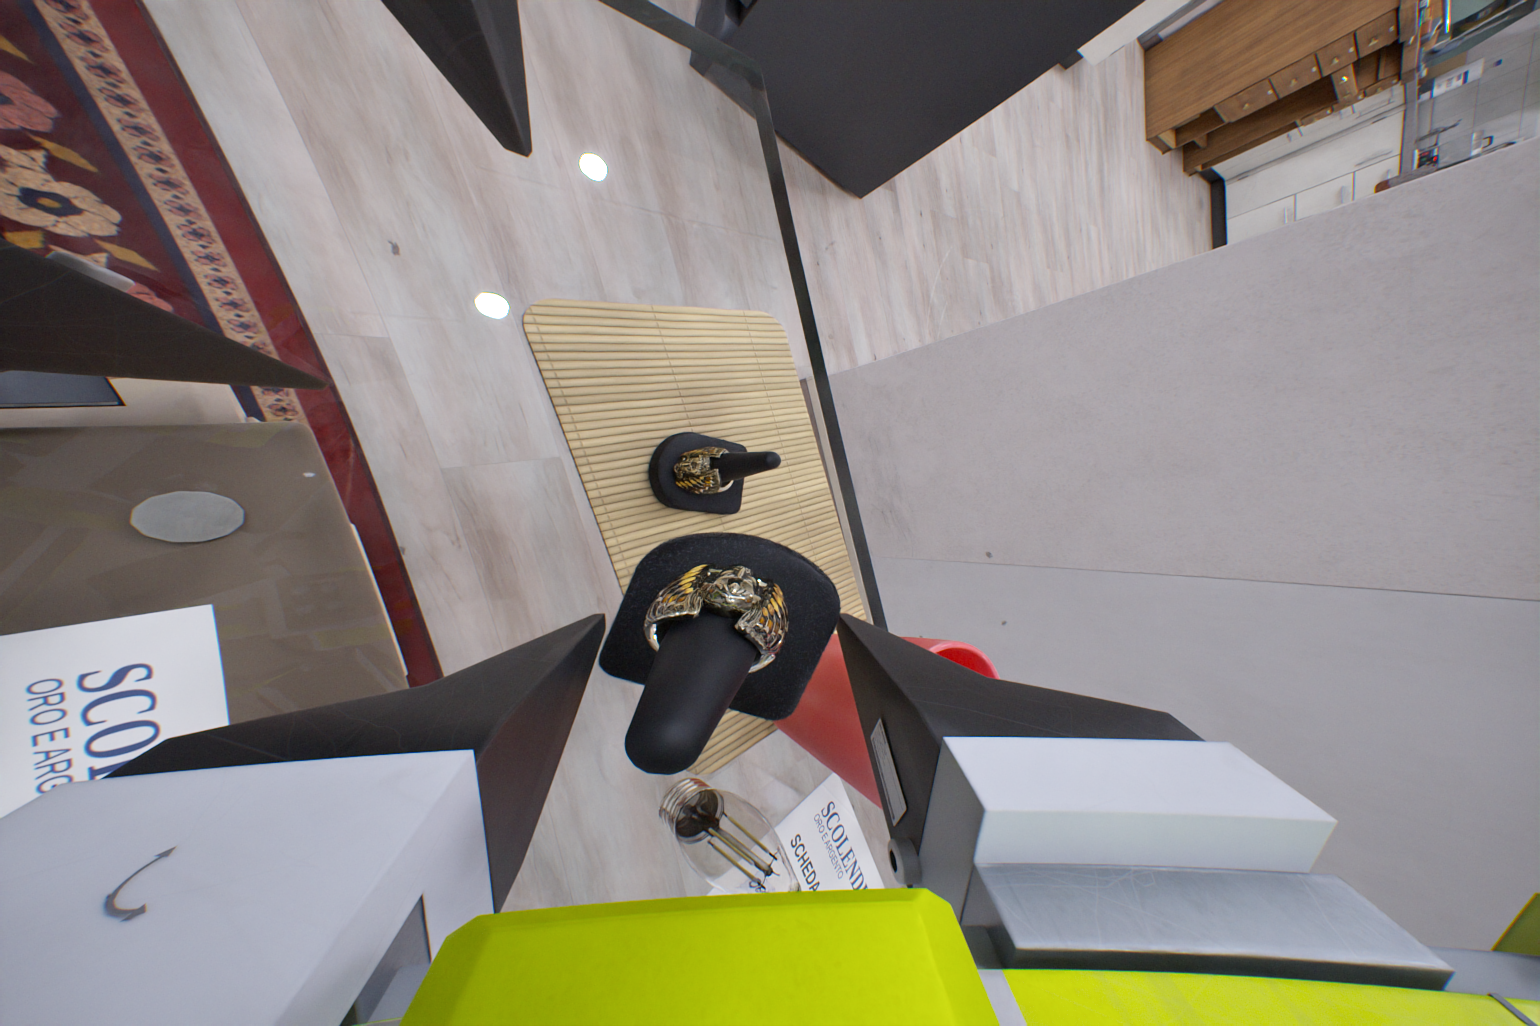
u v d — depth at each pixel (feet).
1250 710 2.795
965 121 4.327
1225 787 0.209
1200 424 2.589
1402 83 11.358
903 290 5.722
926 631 4.167
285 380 0.337
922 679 0.288
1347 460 2.304
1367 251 2.145
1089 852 0.201
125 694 0.524
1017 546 3.411
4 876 0.168
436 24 0.334
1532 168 1.916
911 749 0.259
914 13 3.631
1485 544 2.146
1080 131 9.120
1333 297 2.221
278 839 0.174
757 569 0.409
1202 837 0.201
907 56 3.880
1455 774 2.400
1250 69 10.268
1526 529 2.081
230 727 0.232
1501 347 2.011
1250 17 10.194
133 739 0.526
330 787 0.192
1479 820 2.406
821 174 4.955
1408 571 2.286
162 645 0.536
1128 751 0.223
